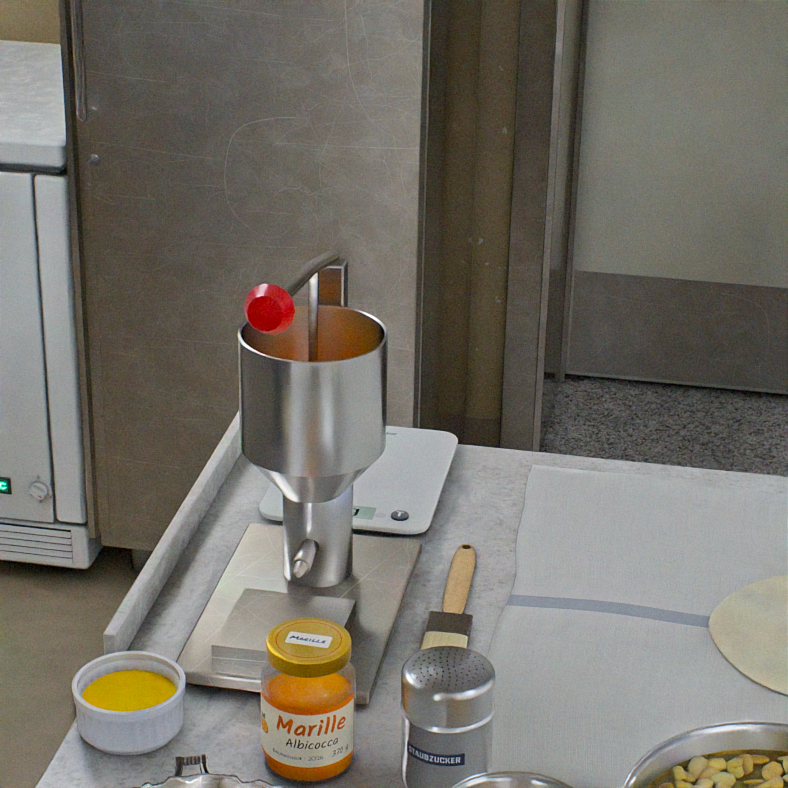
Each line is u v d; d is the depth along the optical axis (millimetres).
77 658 3195
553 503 1852
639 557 1758
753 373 4214
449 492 1871
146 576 1642
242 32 2883
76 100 2929
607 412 4131
